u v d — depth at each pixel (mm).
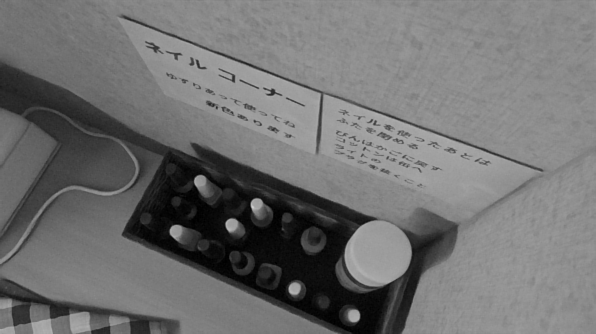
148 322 506
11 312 509
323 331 511
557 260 208
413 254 472
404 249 362
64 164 582
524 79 192
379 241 364
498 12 165
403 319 476
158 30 294
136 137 633
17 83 630
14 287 527
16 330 507
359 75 243
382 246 363
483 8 166
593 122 199
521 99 205
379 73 233
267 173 516
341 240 541
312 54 243
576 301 180
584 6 148
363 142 315
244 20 240
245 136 424
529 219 257
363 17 198
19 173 536
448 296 351
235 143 459
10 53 499
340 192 464
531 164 254
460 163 283
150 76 380
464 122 243
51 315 506
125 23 297
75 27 349
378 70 231
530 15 160
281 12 220
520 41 173
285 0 210
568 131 213
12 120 509
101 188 571
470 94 218
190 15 259
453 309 327
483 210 348
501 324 239
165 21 278
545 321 197
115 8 290
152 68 352
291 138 368
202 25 264
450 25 181
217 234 545
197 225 549
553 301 197
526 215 263
